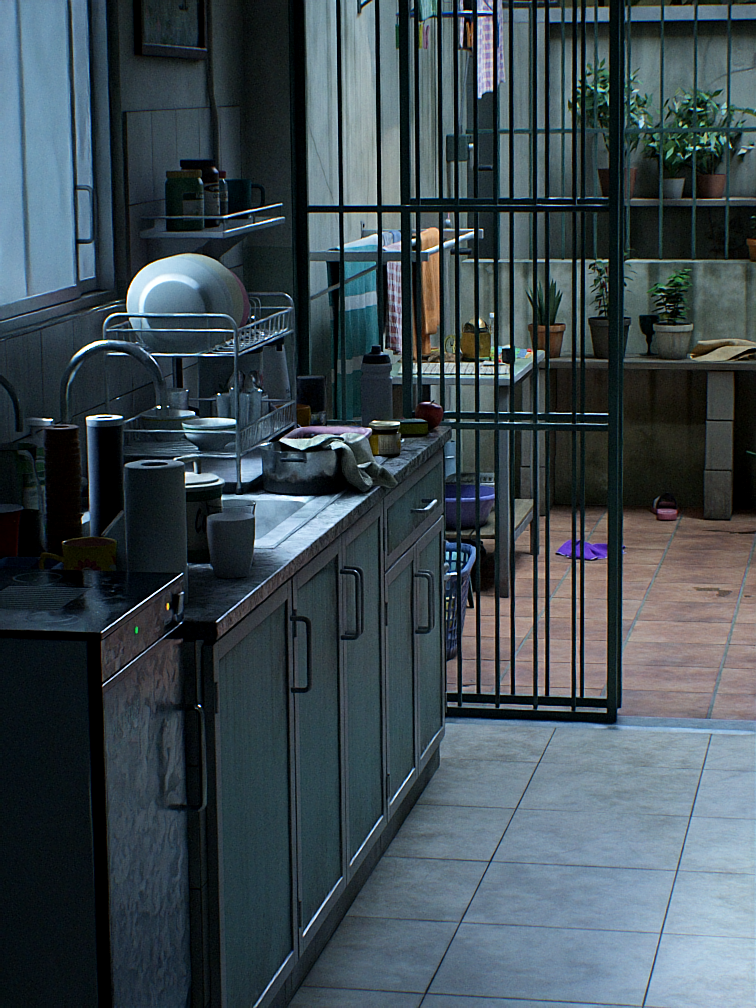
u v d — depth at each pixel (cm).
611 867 535.5
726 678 701.0
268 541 452.8
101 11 530.8
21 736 348.4
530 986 465.9
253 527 421.5
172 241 552.9
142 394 553.0
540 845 551.1
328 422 655.1
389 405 593.3
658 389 975.1
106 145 535.5
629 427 979.8
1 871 352.4
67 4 507.3
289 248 644.2
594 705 663.2
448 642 747.8
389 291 707.6
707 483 947.5
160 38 561.3
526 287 978.5
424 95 894.2
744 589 821.4
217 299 502.1
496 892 519.8
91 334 515.9
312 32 715.3
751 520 947.9
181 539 398.1
